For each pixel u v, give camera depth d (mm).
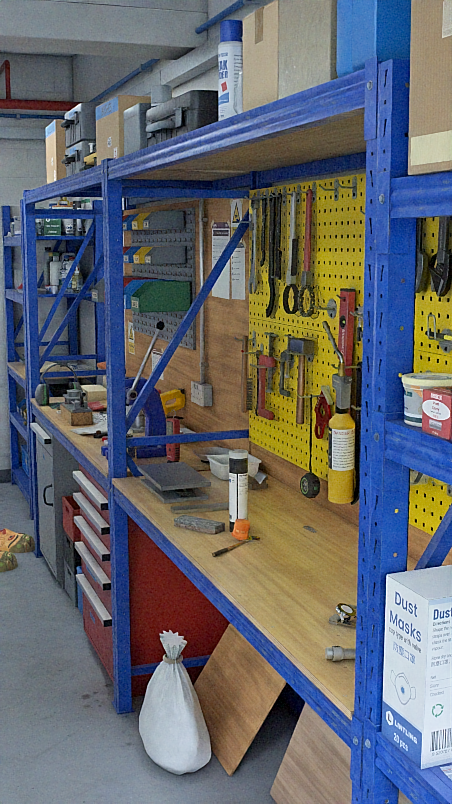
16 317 6965
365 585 1649
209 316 4021
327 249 2895
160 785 3105
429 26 1338
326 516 2961
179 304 4172
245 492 2778
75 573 4605
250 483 3305
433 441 1418
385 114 1495
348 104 1610
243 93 2162
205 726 3187
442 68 1313
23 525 6026
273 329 3328
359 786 1703
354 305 2734
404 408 1525
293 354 3010
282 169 3280
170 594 3703
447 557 2394
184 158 2488
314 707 1881
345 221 2773
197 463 3686
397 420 1555
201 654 3786
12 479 7040
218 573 2447
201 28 3996
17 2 3811
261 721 3162
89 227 6097
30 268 5158
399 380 1552
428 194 1392
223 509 3035
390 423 1537
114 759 3265
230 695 3398
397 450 1526
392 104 1476
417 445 1468
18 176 6819
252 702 3261
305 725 2998
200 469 3646
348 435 2686
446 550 1667
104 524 3651
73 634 4330
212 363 4019
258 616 2162
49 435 4845
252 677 3340
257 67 2078
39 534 5375
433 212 1383
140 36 3994
